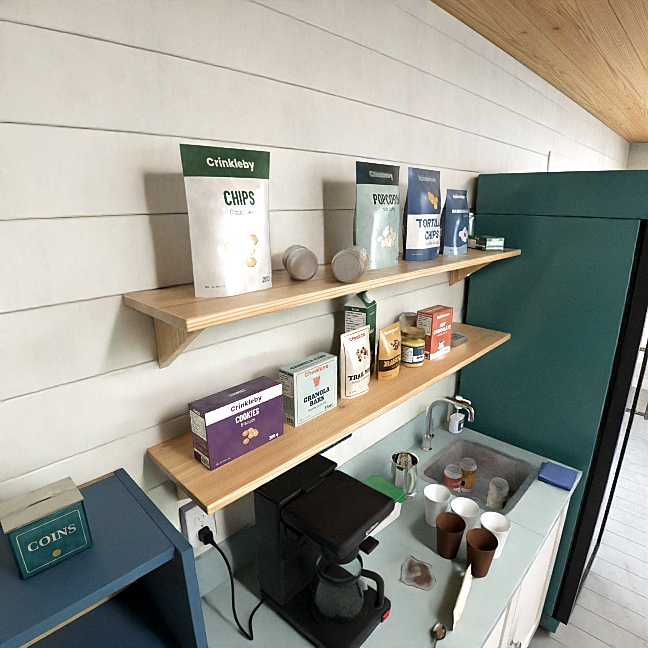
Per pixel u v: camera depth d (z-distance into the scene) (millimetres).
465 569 1070
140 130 702
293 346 1075
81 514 581
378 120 1140
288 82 903
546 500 1320
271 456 802
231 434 774
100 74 639
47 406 680
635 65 1692
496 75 1592
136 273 748
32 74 574
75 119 627
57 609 500
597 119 2802
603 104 2397
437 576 1051
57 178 627
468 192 1599
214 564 1003
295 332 1070
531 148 1991
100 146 662
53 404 687
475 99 1506
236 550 1049
